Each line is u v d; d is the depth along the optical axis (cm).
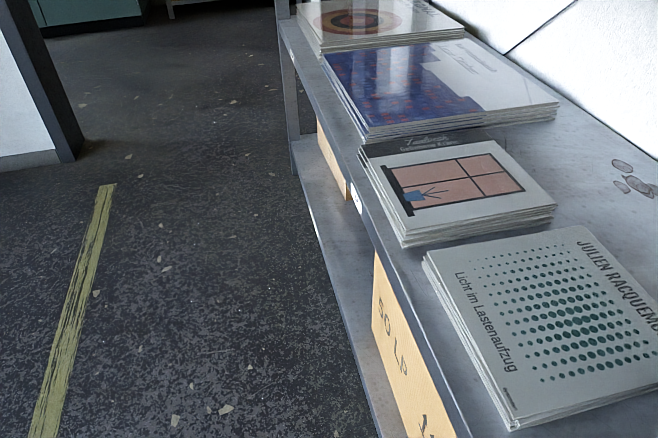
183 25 286.7
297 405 87.4
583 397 33.2
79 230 130.8
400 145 60.6
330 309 105.4
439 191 52.3
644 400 34.6
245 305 107.2
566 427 33.3
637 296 40.4
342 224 109.1
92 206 139.7
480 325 38.7
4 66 136.6
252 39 258.9
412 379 61.4
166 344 99.2
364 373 78.0
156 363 95.6
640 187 56.1
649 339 36.8
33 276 116.8
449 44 90.1
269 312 105.3
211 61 233.8
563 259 44.4
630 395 34.6
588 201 54.2
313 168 128.4
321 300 107.6
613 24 64.9
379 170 56.1
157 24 291.2
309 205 116.4
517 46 88.8
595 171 59.1
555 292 41.2
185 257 120.6
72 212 137.7
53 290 112.7
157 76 220.8
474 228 49.3
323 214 112.3
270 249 121.9
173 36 269.7
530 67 86.0
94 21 281.7
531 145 64.6
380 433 70.0
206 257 120.3
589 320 38.6
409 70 80.2
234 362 95.3
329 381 91.1
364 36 91.2
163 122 182.0
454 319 40.7
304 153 134.9
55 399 89.5
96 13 273.1
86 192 145.7
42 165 159.0
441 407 50.7
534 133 67.3
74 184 149.6
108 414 86.8
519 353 36.4
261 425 84.5
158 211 136.5
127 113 189.9
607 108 69.0
